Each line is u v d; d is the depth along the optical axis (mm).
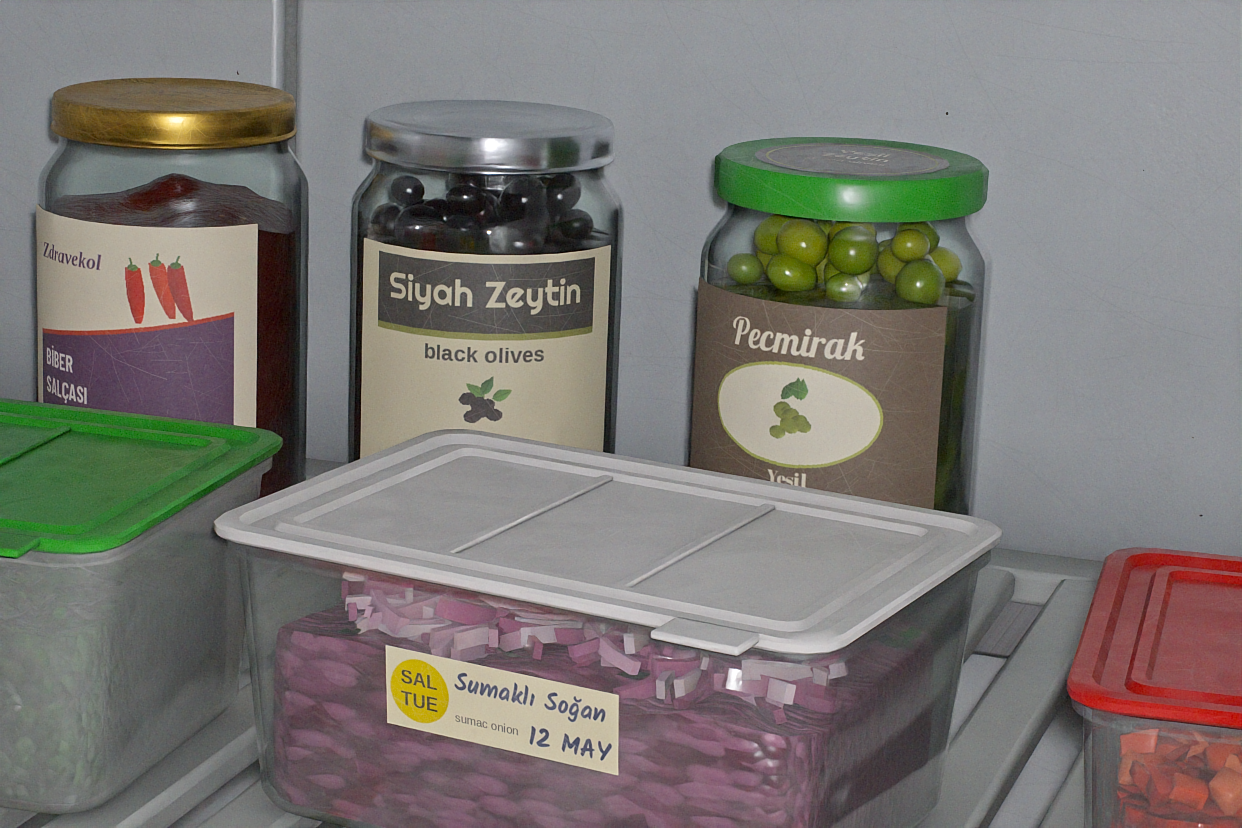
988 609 1112
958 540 884
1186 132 1132
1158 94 1132
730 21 1180
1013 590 1155
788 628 795
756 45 1179
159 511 873
